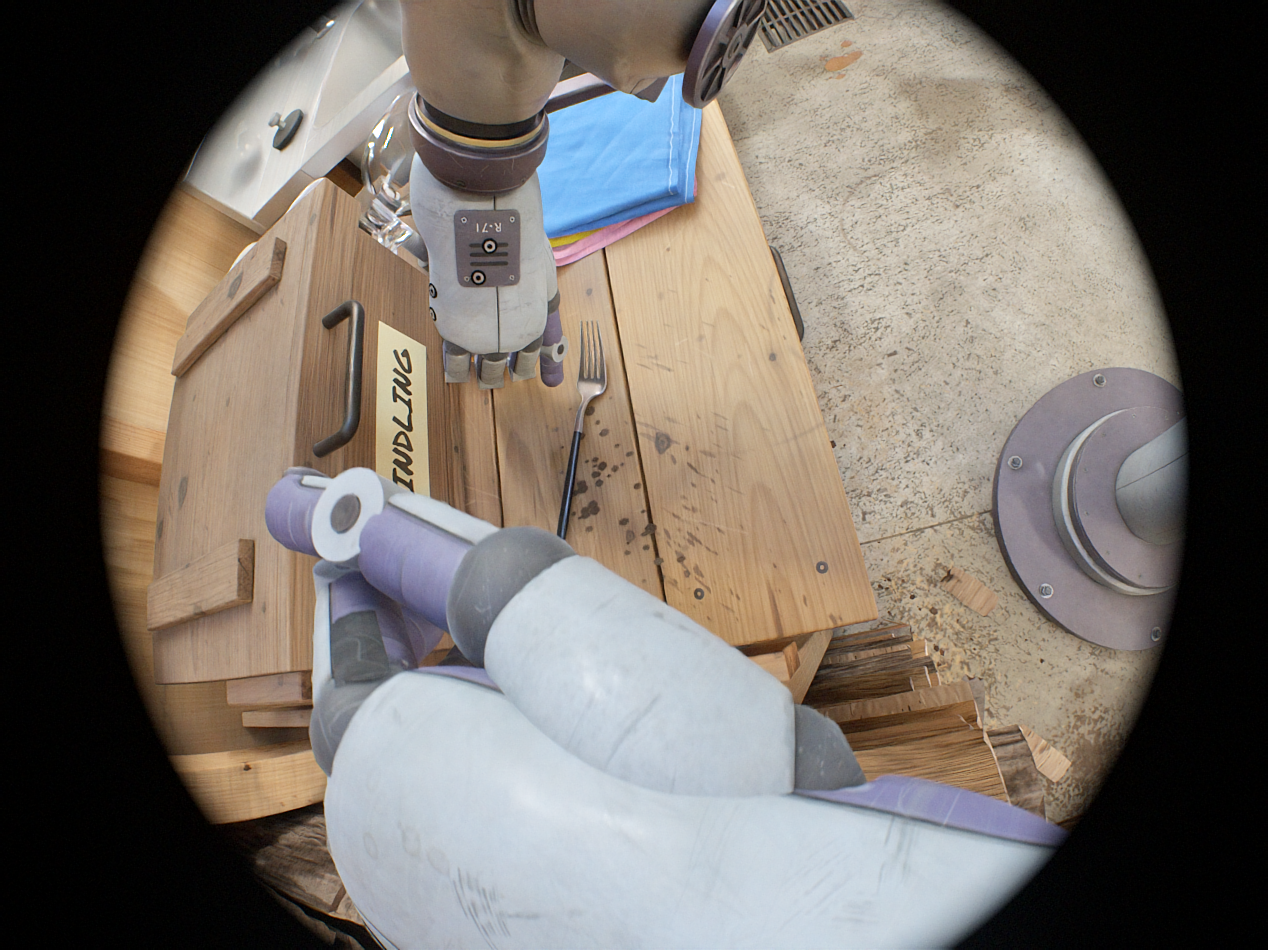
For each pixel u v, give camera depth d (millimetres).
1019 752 233
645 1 117
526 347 302
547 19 132
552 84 183
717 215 363
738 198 359
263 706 567
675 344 356
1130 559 691
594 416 374
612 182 388
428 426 394
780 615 289
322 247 310
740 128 1359
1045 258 952
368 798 54
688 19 123
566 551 80
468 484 415
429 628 137
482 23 140
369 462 331
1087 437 771
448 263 243
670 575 323
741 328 336
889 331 1075
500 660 65
